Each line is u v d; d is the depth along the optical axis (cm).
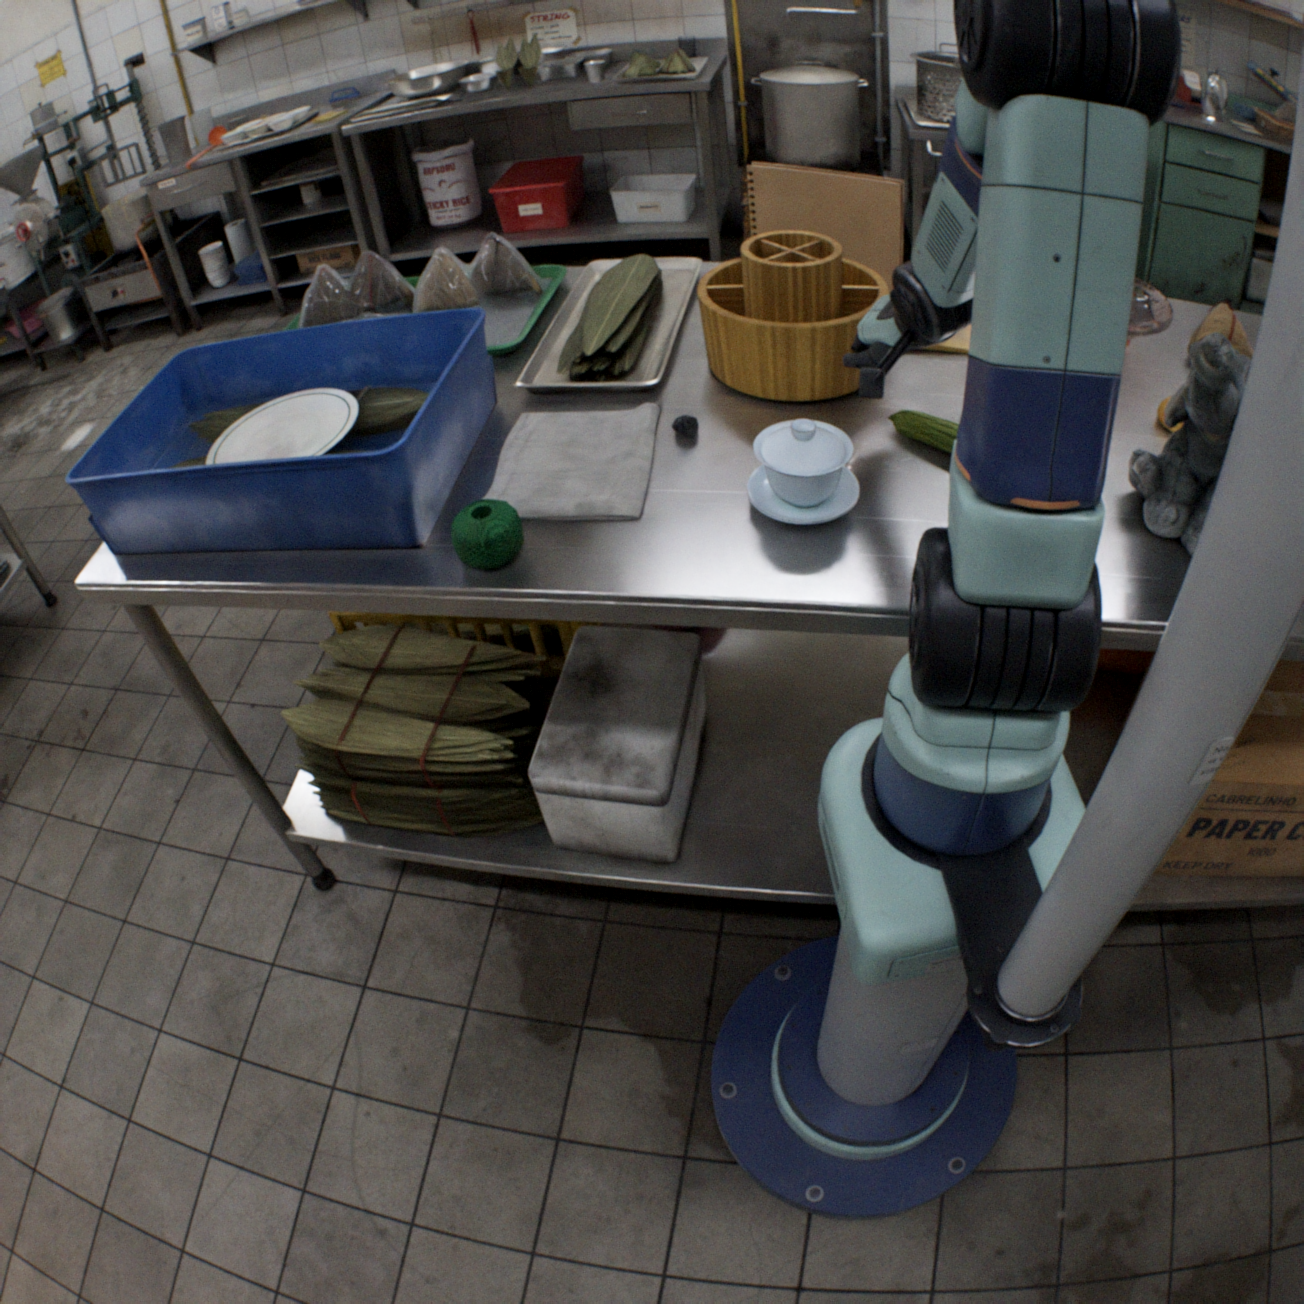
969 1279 100.9
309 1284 107.6
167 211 334.9
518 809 139.8
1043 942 48.3
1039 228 36.0
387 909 156.4
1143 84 29.2
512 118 330.7
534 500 96.3
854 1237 109.0
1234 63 239.6
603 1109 128.0
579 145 337.4
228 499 91.3
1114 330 38.7
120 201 344.2
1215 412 68.1
